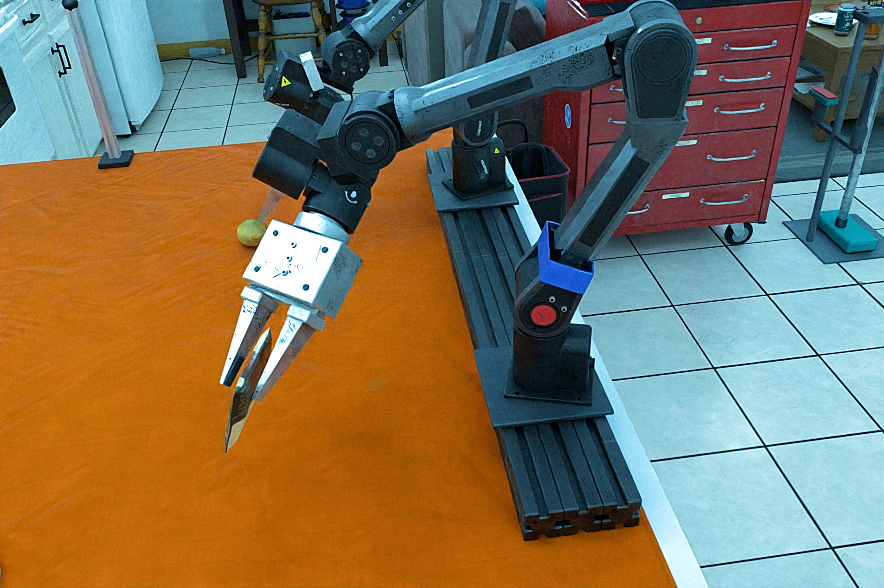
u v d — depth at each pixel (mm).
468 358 1048
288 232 795
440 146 1624
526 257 881
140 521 843
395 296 1177
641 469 879
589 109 2415
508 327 1034
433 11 3449
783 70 2418
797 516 1836
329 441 931
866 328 2408
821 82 3816
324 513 842
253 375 775
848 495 1880
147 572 789
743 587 1687
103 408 996
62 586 779
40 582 784
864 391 2177
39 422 979
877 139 3522
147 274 1258
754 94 2449
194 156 1634
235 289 1211
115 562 801
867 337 2372
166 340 1110
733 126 2501
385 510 842
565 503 788
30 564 803
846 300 2532
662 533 806
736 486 1917
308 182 792
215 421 968
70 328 1143
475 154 1294
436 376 1021
